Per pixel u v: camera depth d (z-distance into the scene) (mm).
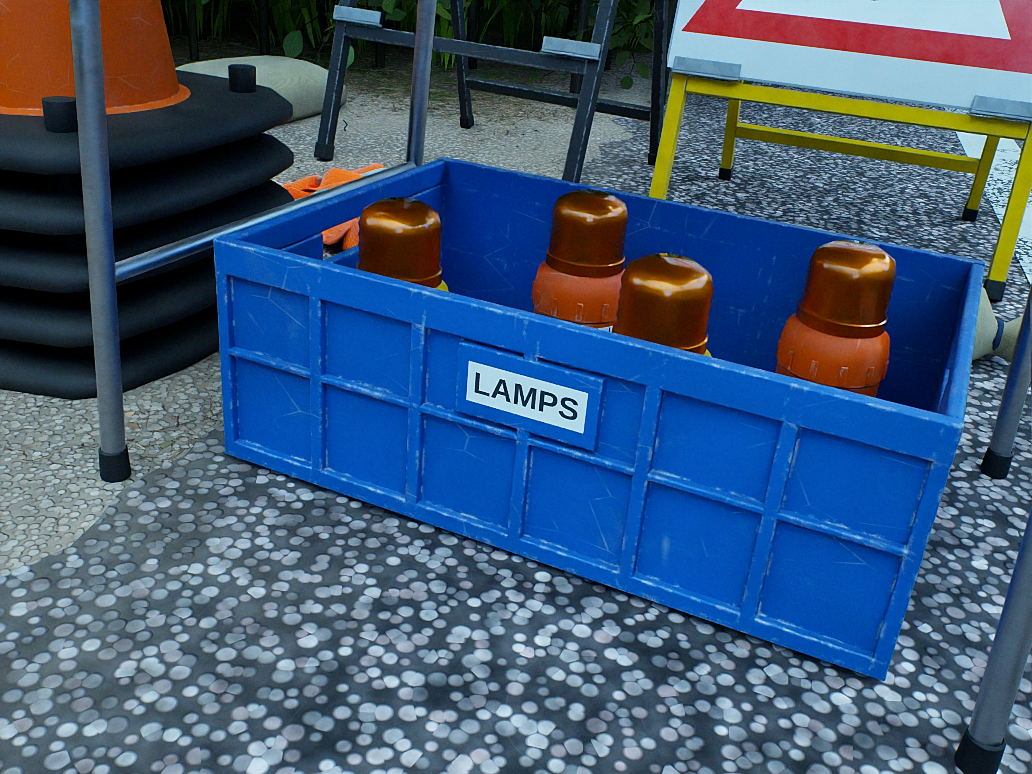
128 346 1078
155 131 994
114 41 1033
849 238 994
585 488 778
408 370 812
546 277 984
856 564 702
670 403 719
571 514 793
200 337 1129
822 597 723
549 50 1728
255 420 909
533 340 740
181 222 1104
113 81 1041
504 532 822
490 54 1796
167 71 1112
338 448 877
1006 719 633
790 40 1567
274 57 2405
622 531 778
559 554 803
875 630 714
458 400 789
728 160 2080
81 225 950
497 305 753
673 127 1651
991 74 1476
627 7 3659
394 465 856
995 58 1471
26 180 999
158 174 1057
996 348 1276
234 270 843
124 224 981
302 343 851
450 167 1159
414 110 1188
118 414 866
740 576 746
